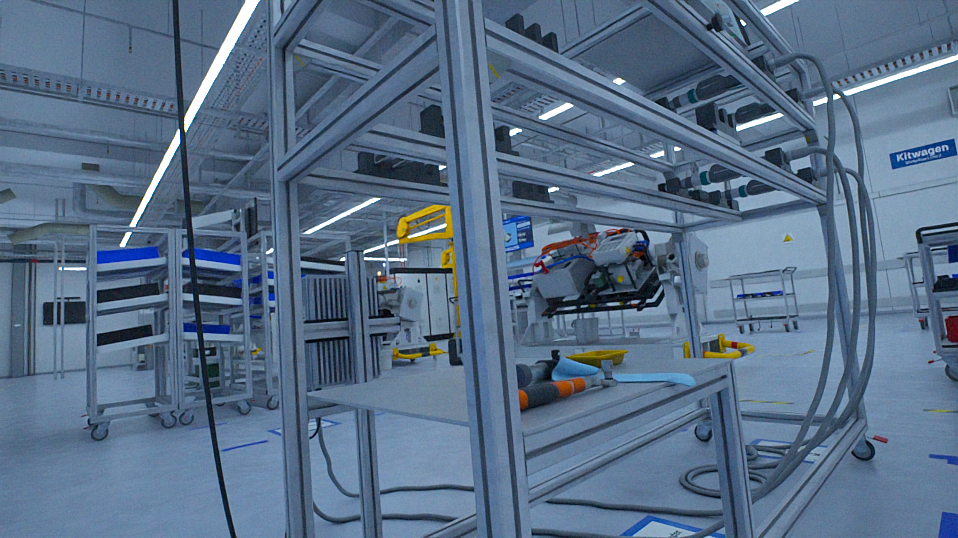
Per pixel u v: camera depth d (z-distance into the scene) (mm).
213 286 3763
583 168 8898
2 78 4392
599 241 4924
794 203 1761
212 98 5063
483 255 469
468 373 475
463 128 484
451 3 501
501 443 450
